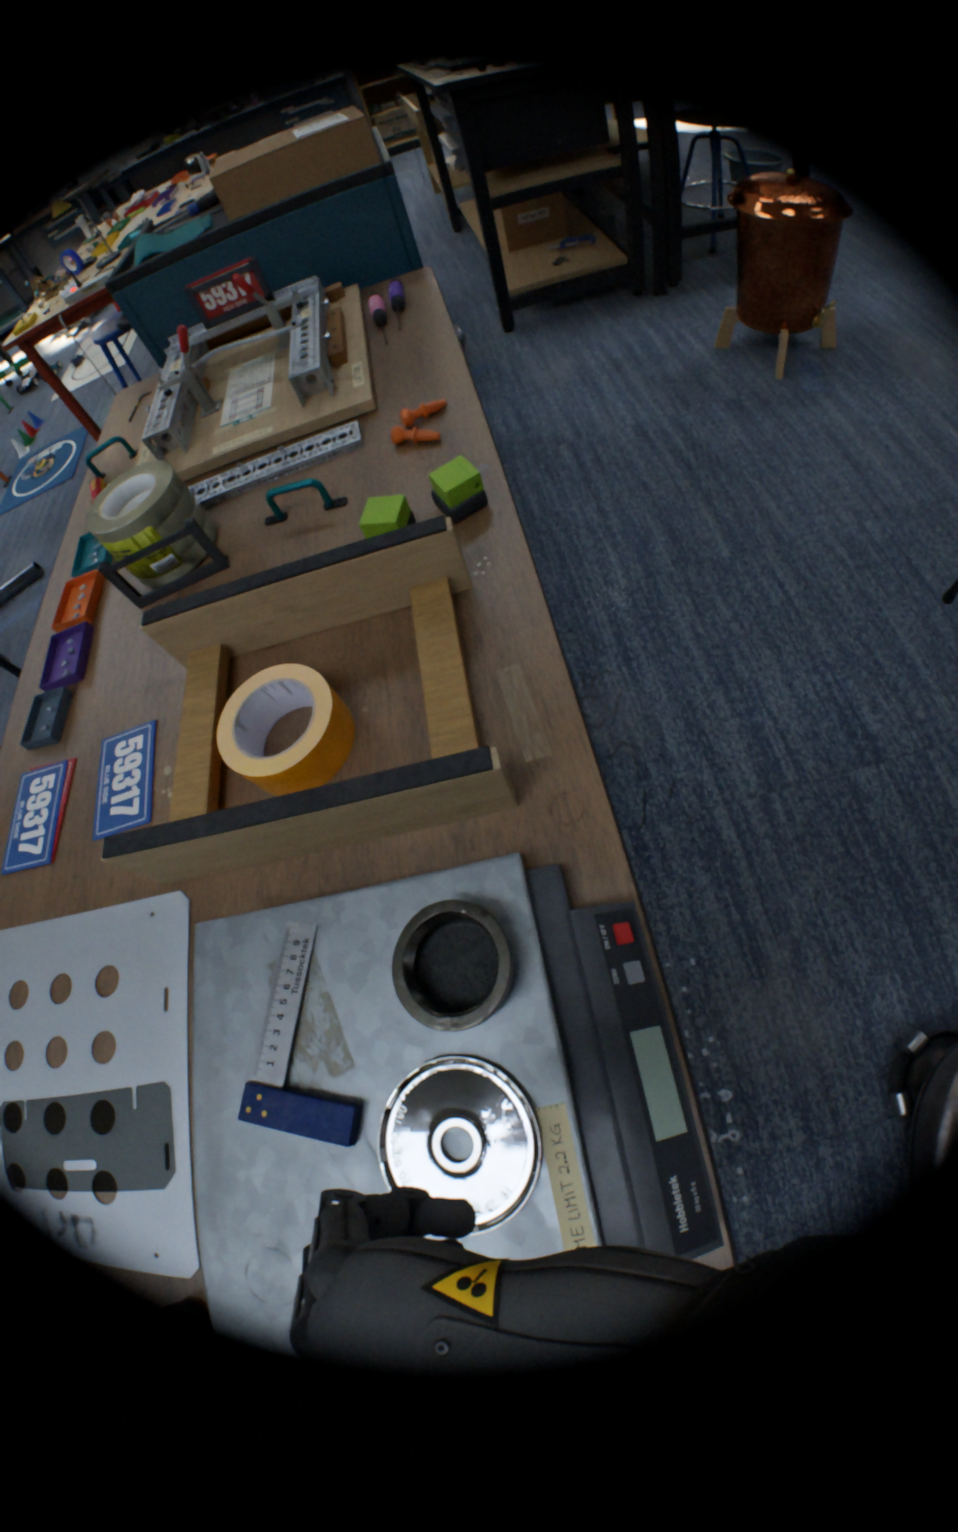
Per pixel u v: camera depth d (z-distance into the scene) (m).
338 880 0.468
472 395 0.741
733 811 1.119
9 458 2.921
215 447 0.807
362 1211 0.135
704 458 1.581
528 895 0.381
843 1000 0.916
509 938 0.370
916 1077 0.724
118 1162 0.396
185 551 0.689
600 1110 0.321
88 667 0.679
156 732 0.597
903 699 1.129
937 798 1.023
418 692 0.537
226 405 0.863
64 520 2.356
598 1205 0.297
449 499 0.603
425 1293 0.089
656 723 1.247
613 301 2.095
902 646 1.181
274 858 0.483
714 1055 0.933
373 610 0.587
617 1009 0.341
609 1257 0.087
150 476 0.677
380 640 0.578
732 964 0.993
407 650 0.564
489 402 1.950
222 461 0.802
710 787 1.153
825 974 0.944
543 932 0.378
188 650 0.598
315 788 0.414
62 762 0.607
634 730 1.253
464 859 0.450
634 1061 0.326
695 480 1.550
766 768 1.141
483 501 0.622
